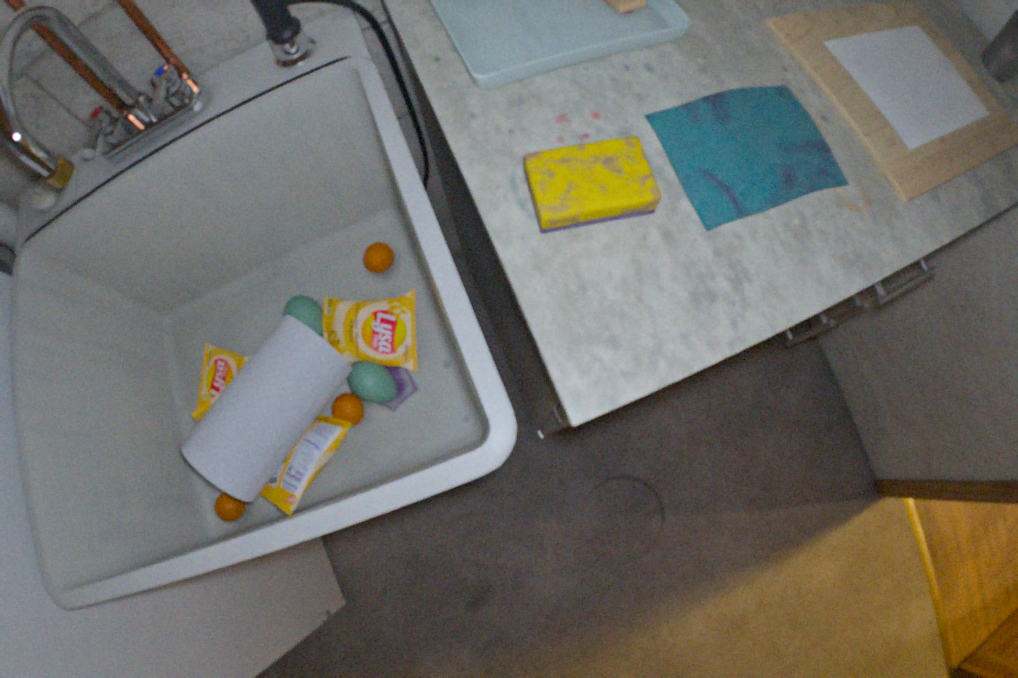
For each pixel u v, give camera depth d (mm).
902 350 930
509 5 433
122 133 444
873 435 1120
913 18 427
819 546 1115
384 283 745
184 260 642
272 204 630
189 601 602
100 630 414
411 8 442
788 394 1221
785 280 355
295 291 749
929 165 369
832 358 1214
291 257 754
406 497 366
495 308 867
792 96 397
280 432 550
